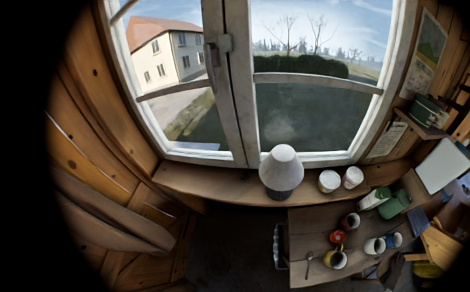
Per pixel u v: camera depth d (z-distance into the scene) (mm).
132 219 217
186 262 554
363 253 261
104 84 163
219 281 491
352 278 412
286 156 289
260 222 1051
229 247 805
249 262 696
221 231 936
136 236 199
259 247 830
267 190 433
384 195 314
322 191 420
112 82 200
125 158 348
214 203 1058
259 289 469
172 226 596
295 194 428
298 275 252
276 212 1141
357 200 493
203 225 955
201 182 459
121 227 154
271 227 1006
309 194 423
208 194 418
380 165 515
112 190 230
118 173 293
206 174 494
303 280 230
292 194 429
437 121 159
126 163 351
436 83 168
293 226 441
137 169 426
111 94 207
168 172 476
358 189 405
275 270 633
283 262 698
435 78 158
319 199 401
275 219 1077
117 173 286
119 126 269
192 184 445
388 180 430
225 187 451
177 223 666
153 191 536
